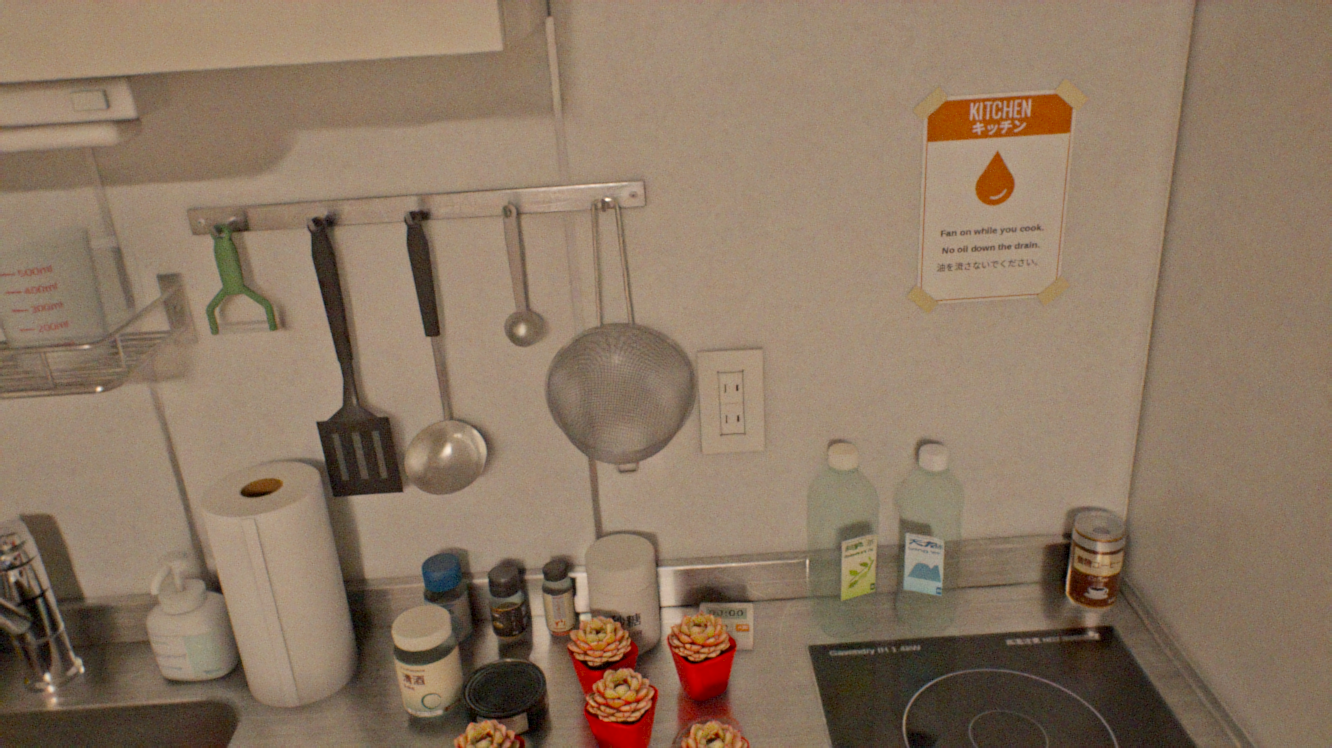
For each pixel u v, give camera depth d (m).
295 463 1.080
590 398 1.104
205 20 0.623
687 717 1.024
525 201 1.013
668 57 0.970
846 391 1.110
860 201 1.029
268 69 0.963
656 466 1.138
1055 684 1.031
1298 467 0.856
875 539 1.081
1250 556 0.936
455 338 1.073
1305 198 0.824
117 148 0.987
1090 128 1.008
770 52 0.971
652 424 1.118
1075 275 1.066
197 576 1.176
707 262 1.049
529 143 0.997
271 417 1.101
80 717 1.098
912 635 1.121
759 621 1.160
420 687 1.011
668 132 0.997
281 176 1.002
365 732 1.030
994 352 1.097
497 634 1.141
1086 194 1.033
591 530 1.168
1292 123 0.834
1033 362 1.103
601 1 0.949
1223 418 0.966
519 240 1.034
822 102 0.990
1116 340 1.096
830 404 1.115
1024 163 1.018
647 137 0.998
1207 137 0.962
